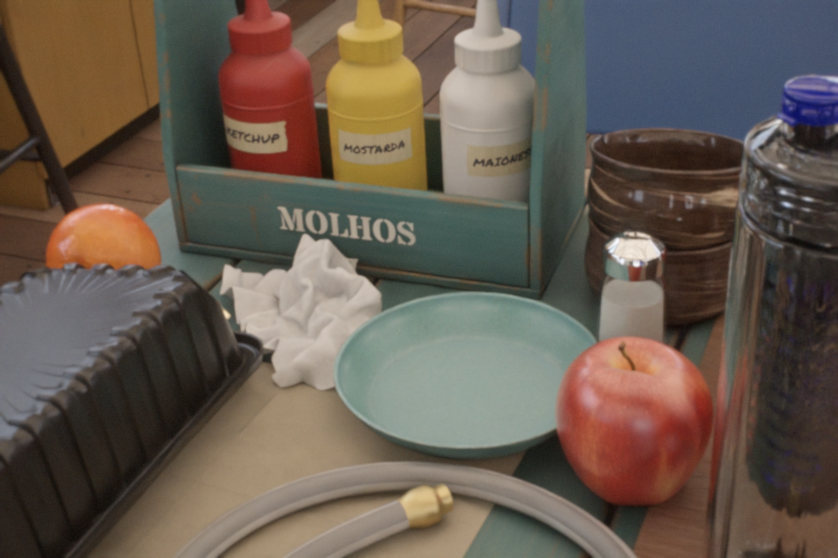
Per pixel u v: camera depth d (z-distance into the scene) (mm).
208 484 619
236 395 684
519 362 692
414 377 684
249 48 782
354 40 754
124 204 2562
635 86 1142
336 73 774
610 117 1155
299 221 785
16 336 608
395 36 759
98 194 2614
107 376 569
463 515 590
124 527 594
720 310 714
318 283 735
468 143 752
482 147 749
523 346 705
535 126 705
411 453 632
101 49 2608
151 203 2568
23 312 634
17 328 617
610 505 595
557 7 693
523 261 744
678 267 692
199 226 815
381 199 756
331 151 890
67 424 541
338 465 627
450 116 752
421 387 675
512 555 565
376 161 782
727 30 1107
